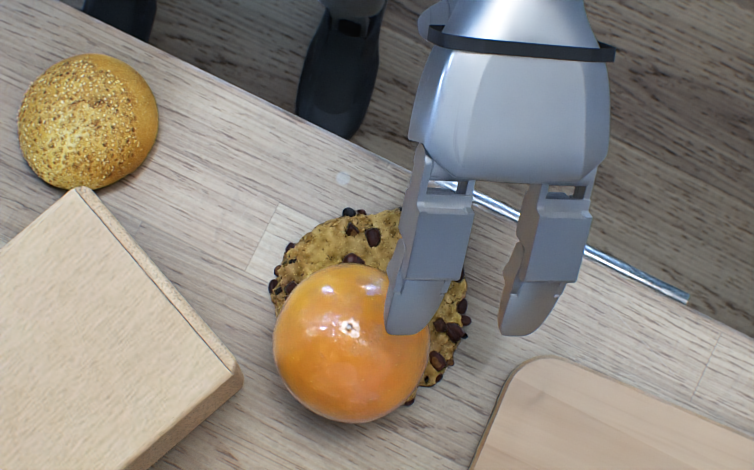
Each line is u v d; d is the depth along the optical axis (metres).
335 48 1.935
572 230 0.866
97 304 0.920
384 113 1.978
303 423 1.023
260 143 1.044
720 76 1.996
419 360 0.955
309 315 0.943
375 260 1.023
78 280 0.921
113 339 0.918
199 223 1.037
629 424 1.017
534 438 1.014
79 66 1.017
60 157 1.007
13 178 1.037
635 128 1.985
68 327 0.918
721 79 1.996
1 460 0.907
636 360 1.034
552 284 0.887
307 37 1.987
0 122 1.041
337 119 1.952
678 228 1.971
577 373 1.020
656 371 1.034
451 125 0.824
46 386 0.913
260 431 1.021
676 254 1.967
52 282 0.921
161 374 0.916
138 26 1.955
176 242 1.035
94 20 1.051
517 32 0.822
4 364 0.914
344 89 1.947
